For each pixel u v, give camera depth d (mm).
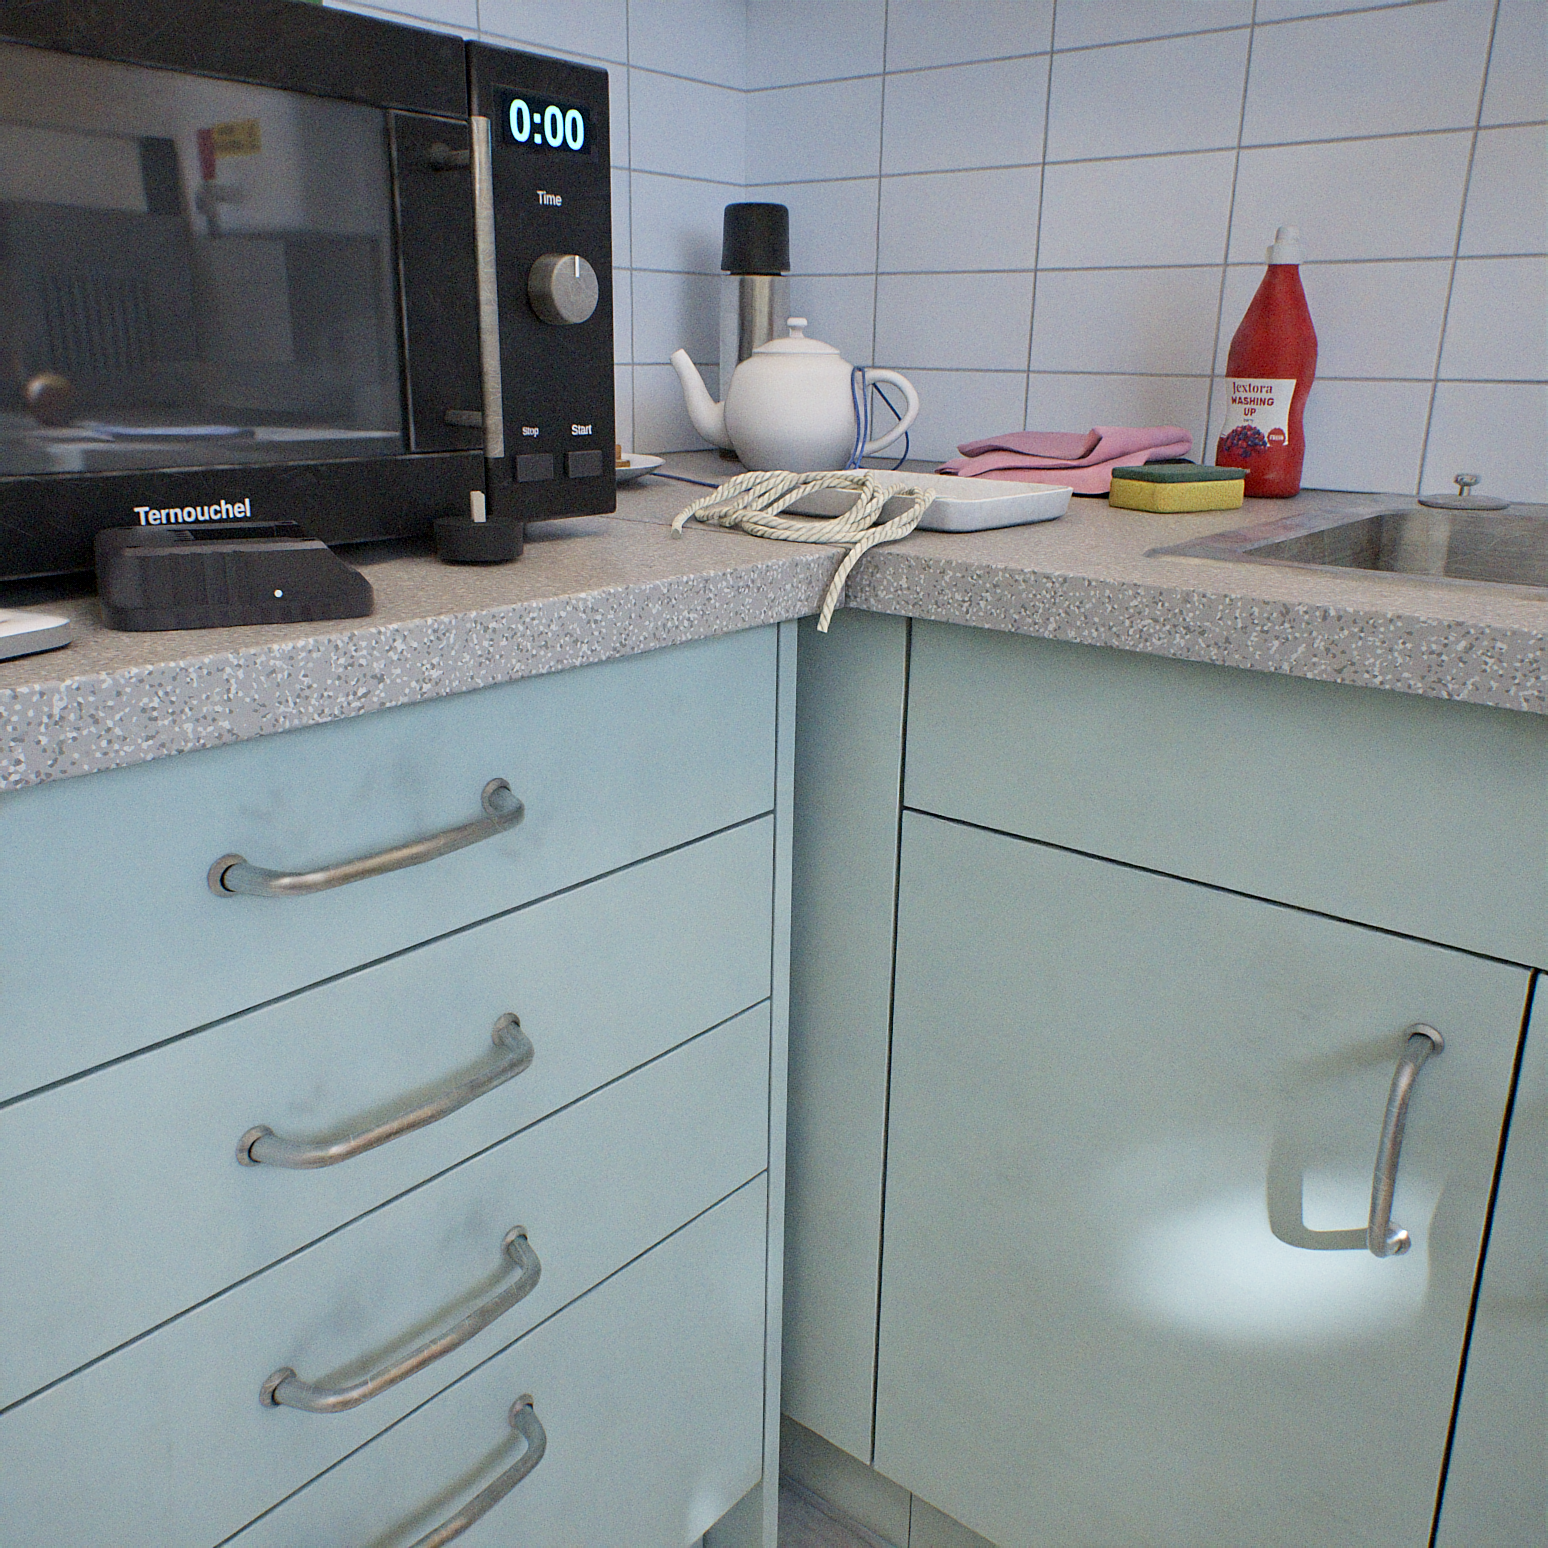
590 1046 879
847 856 1033
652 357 1598
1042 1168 982
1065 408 1463
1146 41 1333
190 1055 661
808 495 1066
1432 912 775
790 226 1632
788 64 1587
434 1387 832
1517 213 1174
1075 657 879
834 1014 1076
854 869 1031
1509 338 1196
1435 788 760
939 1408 1096
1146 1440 976
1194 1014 881
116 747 562
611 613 761
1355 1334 860
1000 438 1382
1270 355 1213
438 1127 793
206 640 612
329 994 716
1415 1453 852
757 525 1022
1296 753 803
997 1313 1037
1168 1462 969
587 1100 887
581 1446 953
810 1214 1141
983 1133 1008
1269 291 1212
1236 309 1332
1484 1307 806
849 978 1058
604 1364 955
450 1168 811
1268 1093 860
